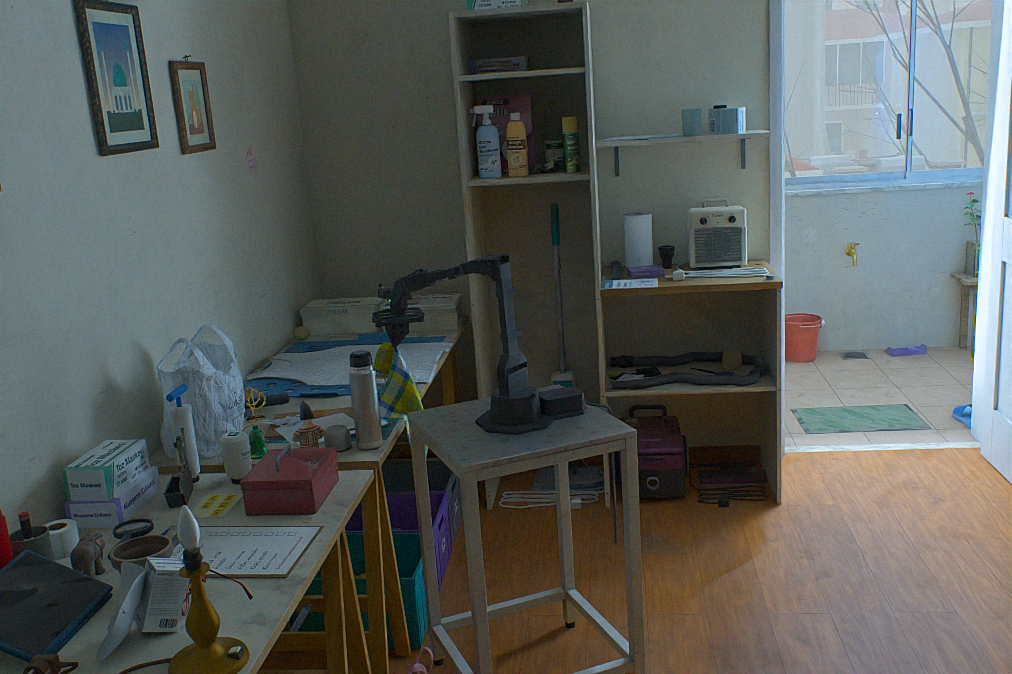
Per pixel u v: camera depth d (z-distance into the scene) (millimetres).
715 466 4301
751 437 4293
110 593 1913
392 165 4170
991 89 4053
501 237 4184
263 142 3711
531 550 3645
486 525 3880
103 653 1667
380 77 4083
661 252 4024
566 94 4008
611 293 3733
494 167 3800
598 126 4043
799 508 3837
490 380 4145
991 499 3799
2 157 2129
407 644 2992
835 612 3091
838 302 5852
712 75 3948
